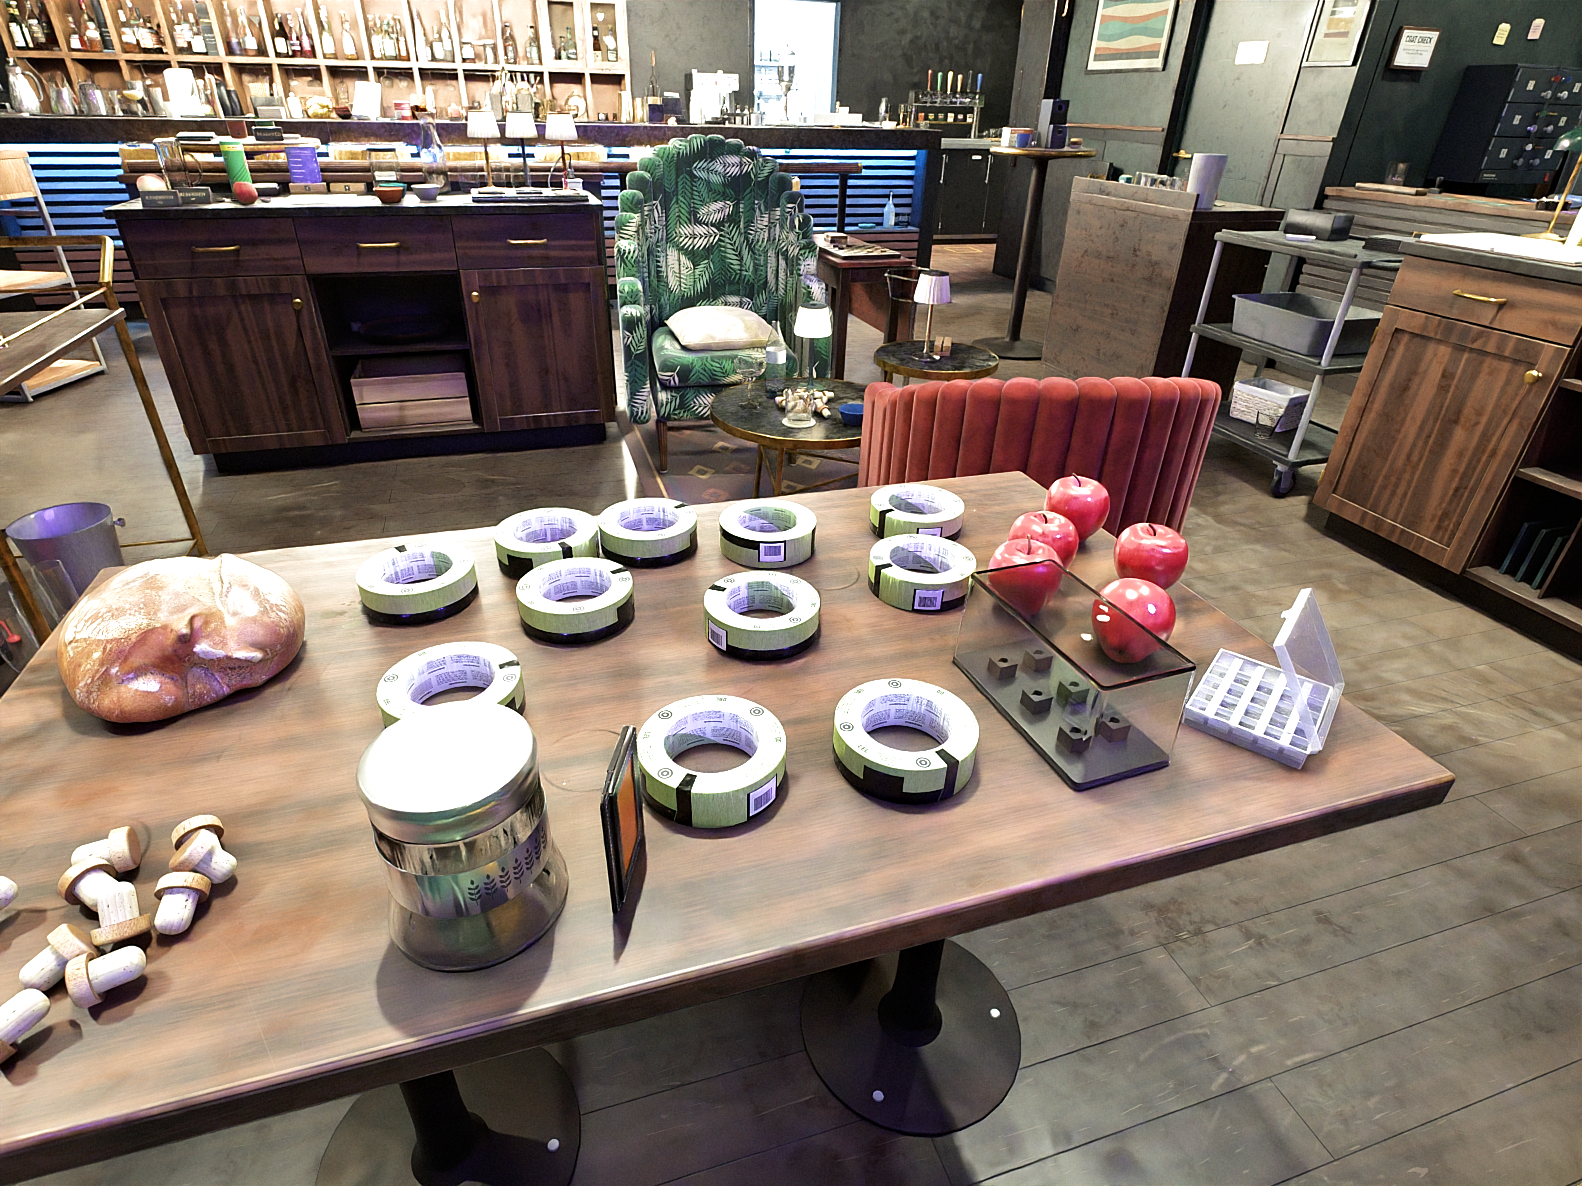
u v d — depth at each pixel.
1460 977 1.384
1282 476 3.044
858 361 4.603
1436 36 3.978
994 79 8.471
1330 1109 1.195
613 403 3.332
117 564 1.927
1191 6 4.809
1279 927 1.463
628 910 0.568
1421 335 2.426
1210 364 3.592
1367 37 3.898
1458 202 3.643
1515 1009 1.335
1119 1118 1.179
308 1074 0.471
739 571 0.980
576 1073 1.218
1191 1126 1.172
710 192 3.168
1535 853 1.622
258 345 2.874
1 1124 0.441
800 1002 1.322
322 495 2.932
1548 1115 1.193
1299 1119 1.183
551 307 3.095
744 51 7.699
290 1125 1.146
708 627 0.844
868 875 0.599
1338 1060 1.258
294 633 0.785
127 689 0.701
